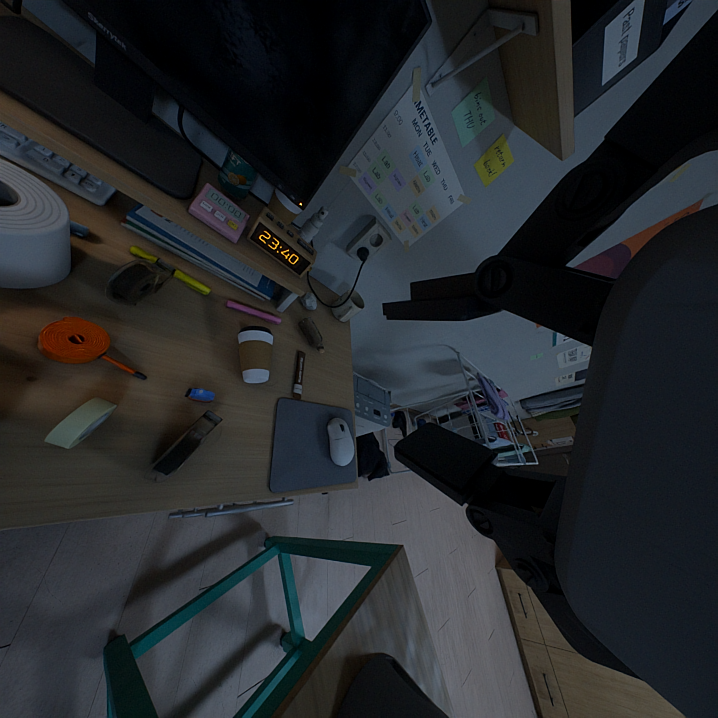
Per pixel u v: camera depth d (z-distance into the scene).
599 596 0.050
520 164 0.536
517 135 0.489
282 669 0.728
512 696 1.740
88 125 0.297
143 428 0.304
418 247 0.699
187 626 0.701
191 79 0.295
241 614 0.801
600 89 0.304
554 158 0.533
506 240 0.709
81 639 0.568
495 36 0.373
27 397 0.246
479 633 1.741
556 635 1.922
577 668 1.798
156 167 0.347
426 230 0.652
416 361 1.359
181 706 0.637
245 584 0.840
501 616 2.071
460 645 1.541
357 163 0.501
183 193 0.365
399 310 0.083
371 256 0.670
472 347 1.280
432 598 1.518
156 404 0.323
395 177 0.532
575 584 0.054
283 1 0.262
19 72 0.263
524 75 0.351
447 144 0.490
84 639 0.571
